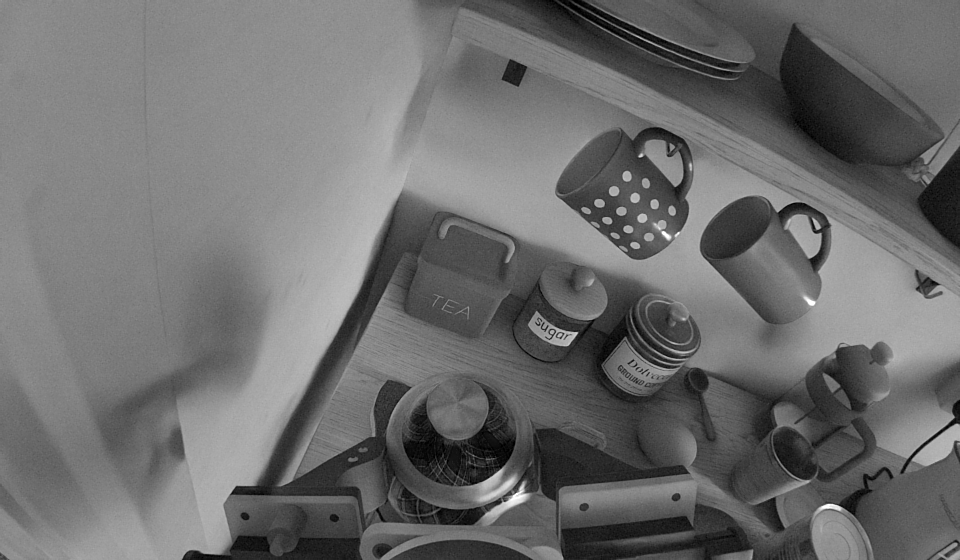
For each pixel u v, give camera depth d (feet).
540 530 0.481
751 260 1.477
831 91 1.161
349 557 0.510
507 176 2.190
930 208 1.305
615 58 1.172
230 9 0.473
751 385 2.634
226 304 0.813
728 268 1.529
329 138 0.994
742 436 2.413
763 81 1.567
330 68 0.828
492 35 1.116
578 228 2.274
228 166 0.628
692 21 1.404
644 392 2.287
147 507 0.604
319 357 1.975
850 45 1.537
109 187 0.329
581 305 2.135
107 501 0.510
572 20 1.269
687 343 2.150
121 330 0.415
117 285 0.385
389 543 0.472
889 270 2.025
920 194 1.376
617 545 0.511
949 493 1.750
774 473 1.948
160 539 0.691
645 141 1.438
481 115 2.041
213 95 0.520
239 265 0.805
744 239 1.701
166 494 0.662
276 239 0.936
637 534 0.514
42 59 0.224
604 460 0.657
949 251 1.221
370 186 1.606
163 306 0.599
